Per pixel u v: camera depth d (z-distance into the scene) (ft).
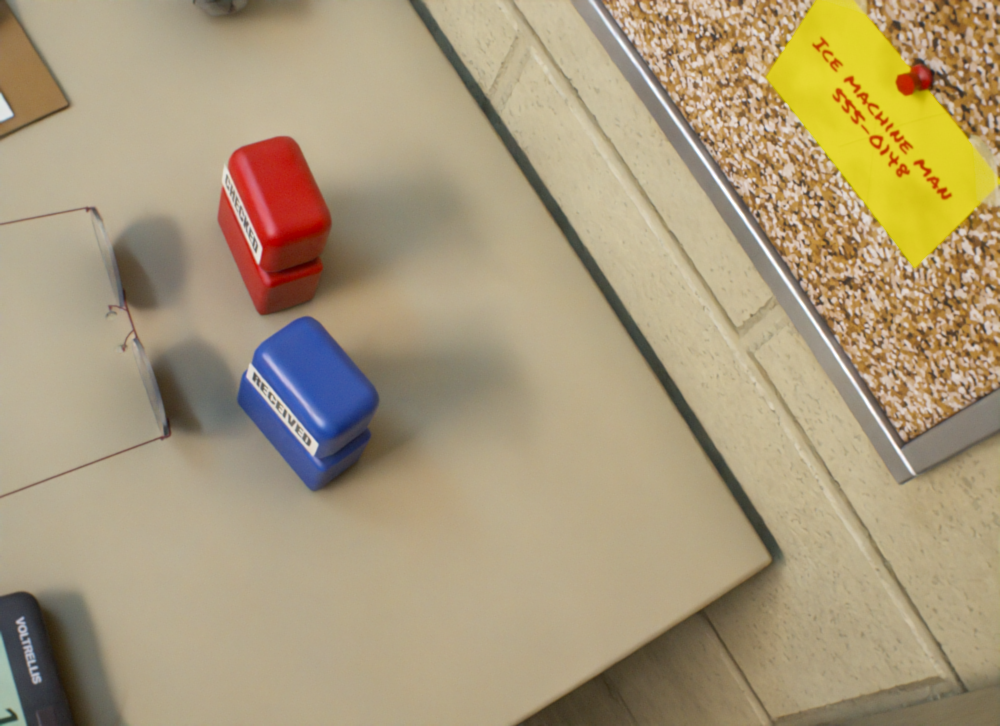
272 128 2.260
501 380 2.196
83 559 1.895
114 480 1.954
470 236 2.285
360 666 1.950
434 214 2.282
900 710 1.908
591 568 2.112
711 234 2.037
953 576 1.875
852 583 2.113
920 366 1.681
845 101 1.580
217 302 2.110
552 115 2.282
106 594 1.885
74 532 1.907
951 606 1.908
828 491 2.063
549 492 2.143
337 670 1.938
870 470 1.945
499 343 2.221
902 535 1.943
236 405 2.054
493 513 2.103
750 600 2.429
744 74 1.729
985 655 1.883
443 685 1.974
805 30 1.584
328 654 1.944
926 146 1.496
